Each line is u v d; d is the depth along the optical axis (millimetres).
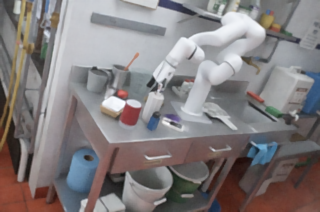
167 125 1461
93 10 1437
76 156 1727
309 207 2820
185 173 1858
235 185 2747
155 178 1885
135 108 1272
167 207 1884
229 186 2701
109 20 1493
